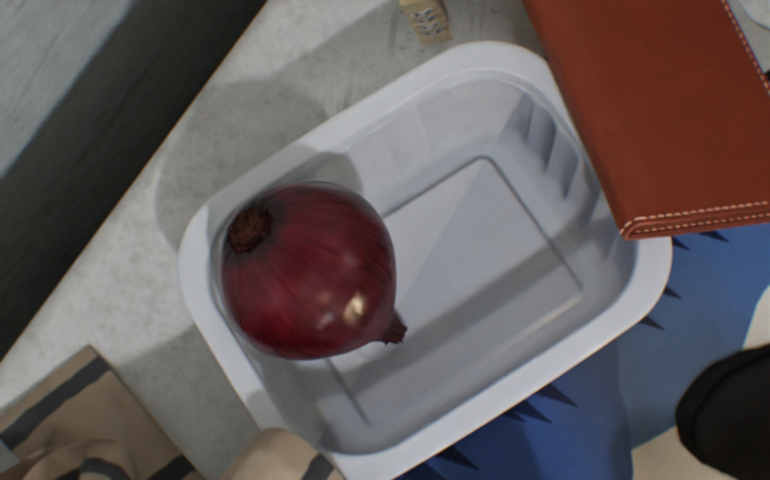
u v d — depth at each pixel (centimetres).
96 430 67.3
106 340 69.8
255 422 68.1
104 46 89.3
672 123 64.0
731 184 63.1
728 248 68.1
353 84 72.2
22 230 93.1
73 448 65.0
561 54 64.4
